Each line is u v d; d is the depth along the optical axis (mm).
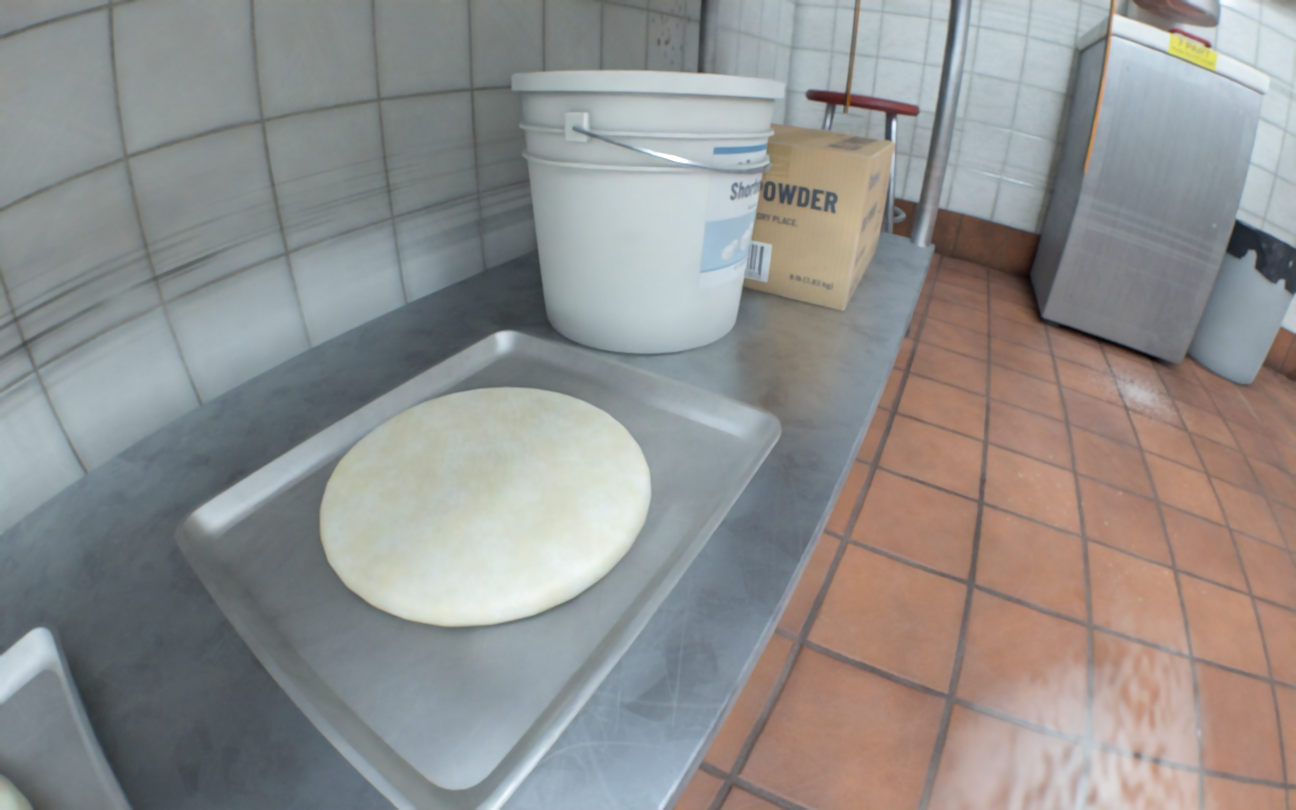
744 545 347
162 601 258
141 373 405
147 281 388
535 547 304
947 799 352
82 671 196
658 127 423
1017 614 512
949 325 1168
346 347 553
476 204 751
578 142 441
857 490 689
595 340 557
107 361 368
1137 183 938
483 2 615
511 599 275
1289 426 861
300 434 419
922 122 1514
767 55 1447
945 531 625
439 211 697
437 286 740
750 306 677
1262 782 263
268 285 514
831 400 499
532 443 382
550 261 541
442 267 736
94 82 268
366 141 560
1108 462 745
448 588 275
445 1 566
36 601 221
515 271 756
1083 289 1120
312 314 577
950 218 1607
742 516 369
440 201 692
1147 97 835
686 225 482
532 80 424
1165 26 896
